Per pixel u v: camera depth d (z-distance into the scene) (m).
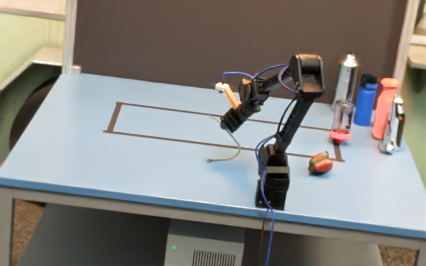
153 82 4.335
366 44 4.242
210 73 4.315
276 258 4.064
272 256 4.076
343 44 4.246
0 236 3.308
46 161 3.380
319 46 4.253
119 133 3.709
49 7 4.616
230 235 3.640
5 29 4.660
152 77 4.332
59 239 3.992
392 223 3.247
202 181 3.380
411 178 3.640
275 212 3.226
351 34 4.229
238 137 3.822
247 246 4.133
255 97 3.340
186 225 3.674
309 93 2.961
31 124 3.687
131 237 4.083
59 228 4.082
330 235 3.259
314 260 4.089
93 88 4.161
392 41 4.232
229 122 3.441
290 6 4.196
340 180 3.538
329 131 4.013
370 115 4.116
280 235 4.269
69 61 4.280
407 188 3.545
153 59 4.303
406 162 3.788
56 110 3.859
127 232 4.121
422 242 3.254
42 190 3.242
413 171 3.709
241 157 3.630
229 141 3.769
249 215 3.234
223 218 3.252
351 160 3.737
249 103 3.412
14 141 4.610
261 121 4.026
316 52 4.263
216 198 3.262
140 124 3.826
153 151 3.582
